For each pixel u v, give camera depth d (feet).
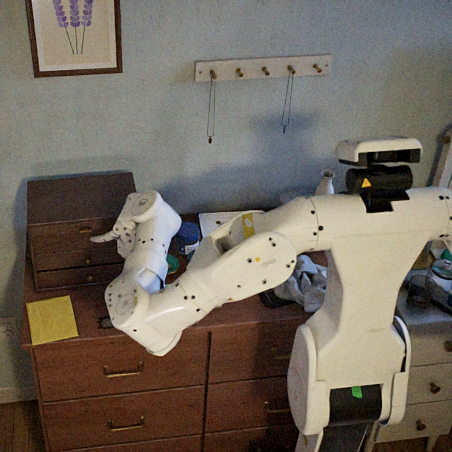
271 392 6.665
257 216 4.201
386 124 6.910
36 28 5.778
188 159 6.820
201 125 6.606
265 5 5.973
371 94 6.672
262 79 6.403
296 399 4.877
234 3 5.921
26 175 6.661
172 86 6.312
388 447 8.121
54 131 6.416
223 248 4.304
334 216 4.005
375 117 6.840
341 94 6.623
